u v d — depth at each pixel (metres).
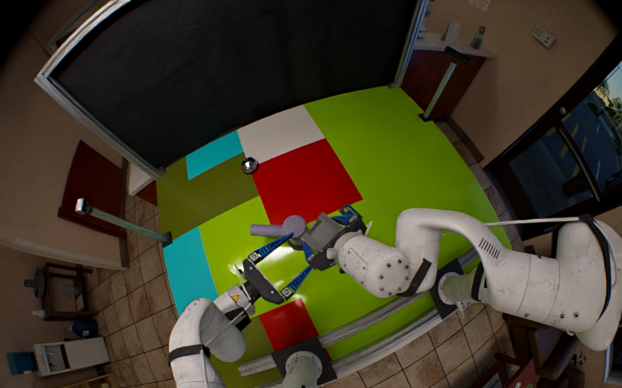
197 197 0.794
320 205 0.771
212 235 0.748
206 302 0.302
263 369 0.584
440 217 0.231
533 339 0.934
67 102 0.212
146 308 1.428
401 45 0.706
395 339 0.611
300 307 0.678
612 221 0.436
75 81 0.199
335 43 0.637
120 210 1.614
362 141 0.850
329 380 0.568
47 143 0.554
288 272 0.709
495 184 1.705
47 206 0.612
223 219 0.764
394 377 1.288
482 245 0.188
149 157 0.722
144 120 0.552
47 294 0.729
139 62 0.333
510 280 0.160
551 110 0.690
